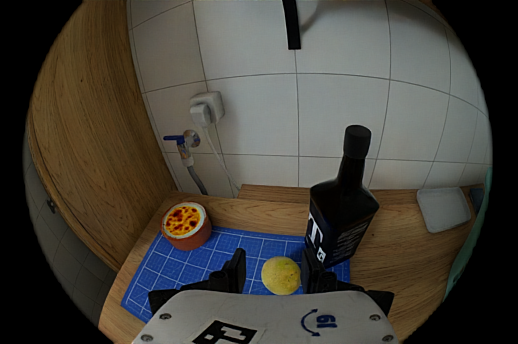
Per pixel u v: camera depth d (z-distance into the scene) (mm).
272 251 370
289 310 61
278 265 282
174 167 599
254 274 330
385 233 351
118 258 361
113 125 377
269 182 541
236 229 428
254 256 364
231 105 431
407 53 261
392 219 376
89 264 605
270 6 287
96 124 324
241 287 122
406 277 243
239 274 118
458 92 240
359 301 59
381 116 360
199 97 393
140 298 270
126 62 379
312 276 107
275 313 59
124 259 382
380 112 356
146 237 418
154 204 534
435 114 306
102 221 335
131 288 287
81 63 238
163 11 315
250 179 550
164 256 370
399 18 220
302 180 511
